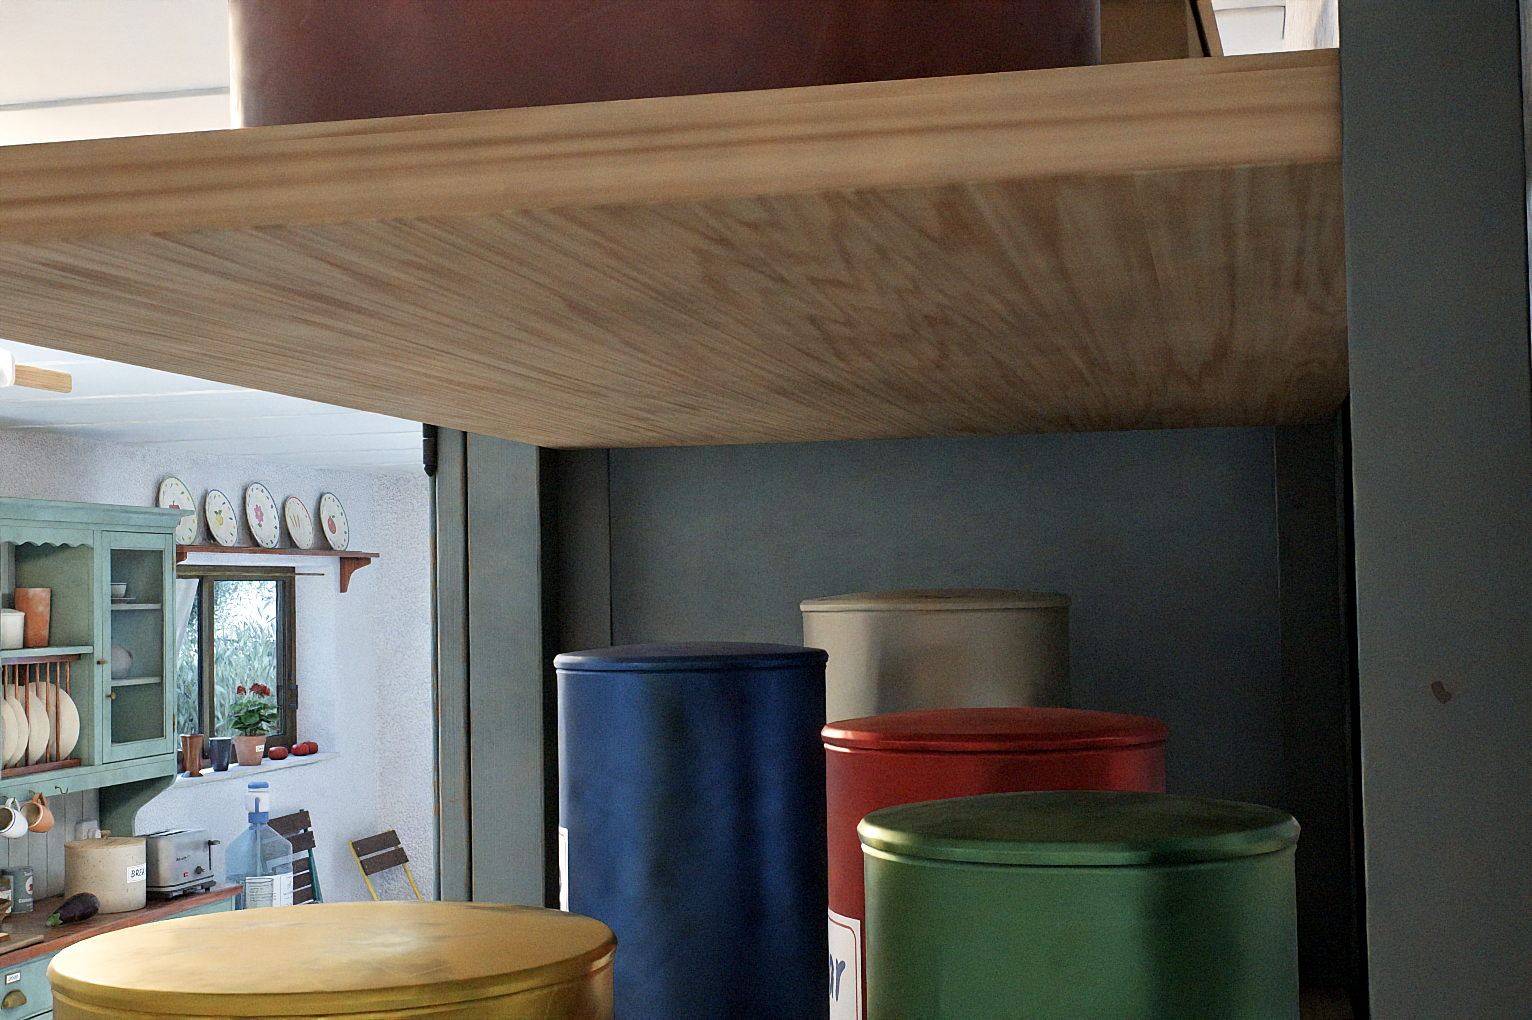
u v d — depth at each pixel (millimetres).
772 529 1145
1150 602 1098
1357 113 392
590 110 430
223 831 7548
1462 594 384
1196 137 403
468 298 557
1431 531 386
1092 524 1107
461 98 487
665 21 479
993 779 636
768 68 482
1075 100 408
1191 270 531
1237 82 401
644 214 439
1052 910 449
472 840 1177
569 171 431
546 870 1107
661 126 427
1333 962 1043
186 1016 510
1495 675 382
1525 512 382
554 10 481
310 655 8549
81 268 495
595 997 561
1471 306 386
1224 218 456
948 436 1092
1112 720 666
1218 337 676
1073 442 1111
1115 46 767
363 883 8739
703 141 425
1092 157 407
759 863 816
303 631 8561
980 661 938
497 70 484
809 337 656
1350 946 1037
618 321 609
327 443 7159
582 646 1137
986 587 1118
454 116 437
